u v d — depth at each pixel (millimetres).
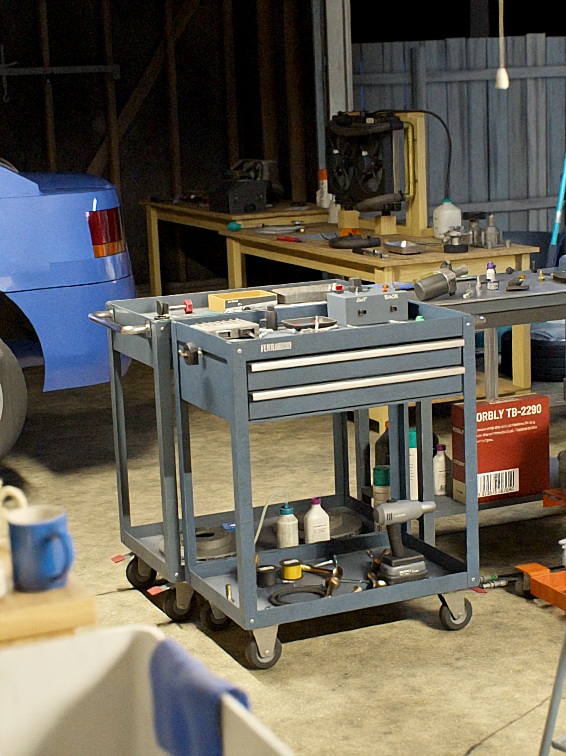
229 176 10196
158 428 4397
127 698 2010
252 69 10021
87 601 2002
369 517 5009
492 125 13616
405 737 3687
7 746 1952
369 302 4391
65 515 2043
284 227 7733
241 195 8075
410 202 7205
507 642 4269
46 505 5866
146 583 4855
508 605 4562
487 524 5382
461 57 13394
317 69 8777
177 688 1834
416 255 6446
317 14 8724
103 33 9660
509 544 5146
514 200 13779
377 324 4402
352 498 5112
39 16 9466
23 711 1955
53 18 9570
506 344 7923
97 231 5841
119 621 4566
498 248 6573
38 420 7370
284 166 9727
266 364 3932
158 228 10057
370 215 13230
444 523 5416
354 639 4340
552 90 13809
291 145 9380
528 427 4949
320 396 4035
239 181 8169
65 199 5759
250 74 10060
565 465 4330
